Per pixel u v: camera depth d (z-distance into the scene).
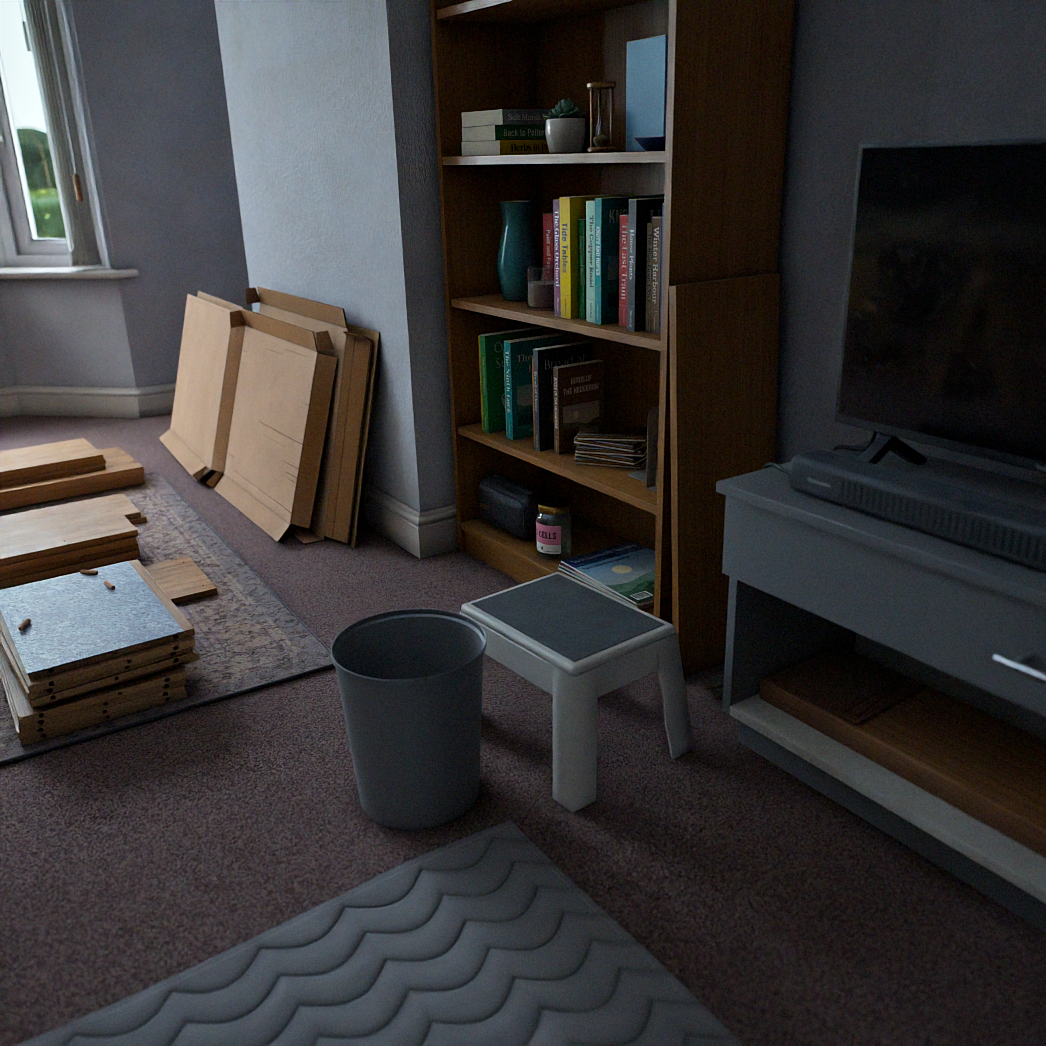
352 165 2.428
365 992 1.233
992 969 1.246
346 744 1.761
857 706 1.571
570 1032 1.169
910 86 1.575
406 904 1.376
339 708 1.877
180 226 3.954
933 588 1.255
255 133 2.909
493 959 1.278
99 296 3.921
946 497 1.262
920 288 1.418
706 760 1.687
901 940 1.295
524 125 2.102
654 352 2.192
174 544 2.684
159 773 1.692
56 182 3.758
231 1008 1.215
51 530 2.552
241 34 2.832
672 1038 1.158
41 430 3.911
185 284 4.028
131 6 3.640
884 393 1.508
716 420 1.834
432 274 2.371
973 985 1.223
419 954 1.289
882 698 1.596
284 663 2.035
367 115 2.306
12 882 1.443
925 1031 1.161
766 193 1.786
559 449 2.223
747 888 1.393
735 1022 1.180
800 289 1.847
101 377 4.049
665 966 1.264
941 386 1.425
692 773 1.653
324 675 1.998
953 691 1.668
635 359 2.252
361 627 1.596
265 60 2.730
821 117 1.726
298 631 2.171
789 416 1.938
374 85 2.247
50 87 3.640
